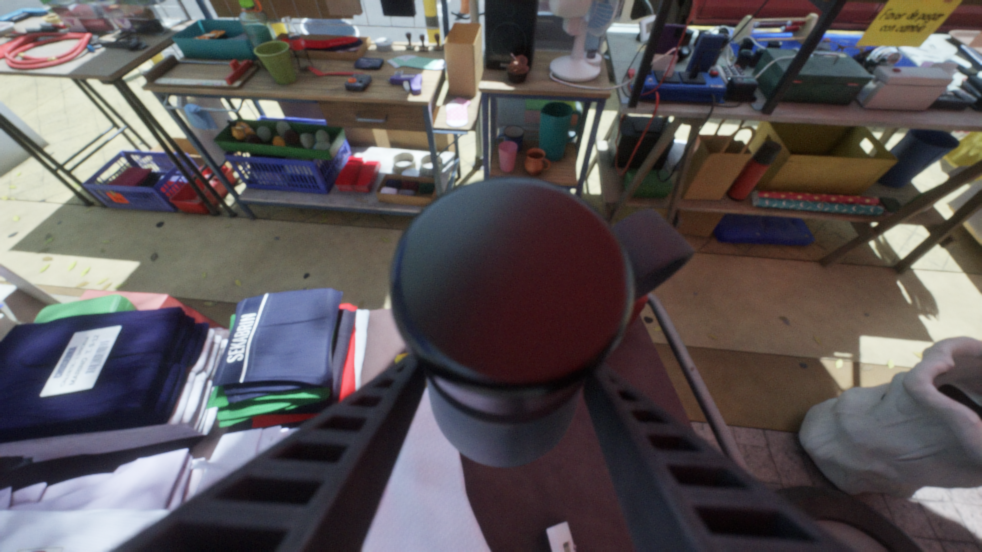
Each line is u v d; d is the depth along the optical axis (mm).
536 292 60
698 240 1794
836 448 1076
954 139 1479
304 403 507
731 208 1549
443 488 360
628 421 68
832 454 1082
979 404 970
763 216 1825
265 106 2598
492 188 70
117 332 500
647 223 98
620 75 1252
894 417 924
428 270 62
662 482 52
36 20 1603
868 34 913
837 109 1109
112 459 538
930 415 842
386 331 662
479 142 2016
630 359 626
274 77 1289
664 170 1707
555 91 1112
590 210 67
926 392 813
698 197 1573
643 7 2444
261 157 1641
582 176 1369
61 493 469
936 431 835
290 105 1897
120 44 1406
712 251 1750
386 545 326
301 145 1690
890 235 1804
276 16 1499
